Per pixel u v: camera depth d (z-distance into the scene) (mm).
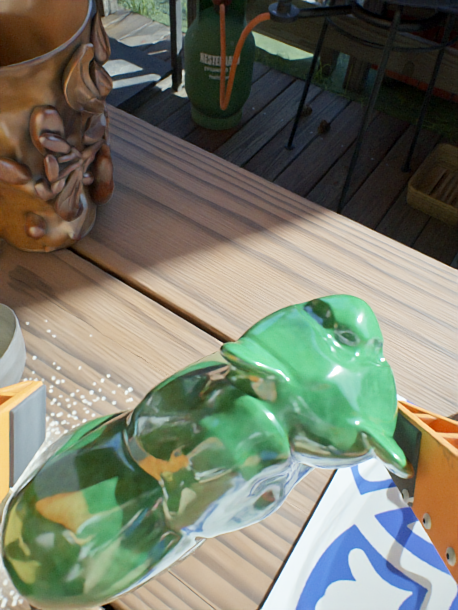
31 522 110
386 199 1692
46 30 256
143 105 1933
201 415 109
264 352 112
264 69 2128
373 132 1908
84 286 281
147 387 247
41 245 287
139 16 2336
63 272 287
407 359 265
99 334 264
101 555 106
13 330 237
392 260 305
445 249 1569
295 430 106
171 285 285
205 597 197
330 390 108
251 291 286
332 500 219
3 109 206
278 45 2250
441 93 1941
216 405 109
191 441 105
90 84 228
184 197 328
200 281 288
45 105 211
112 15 2327
